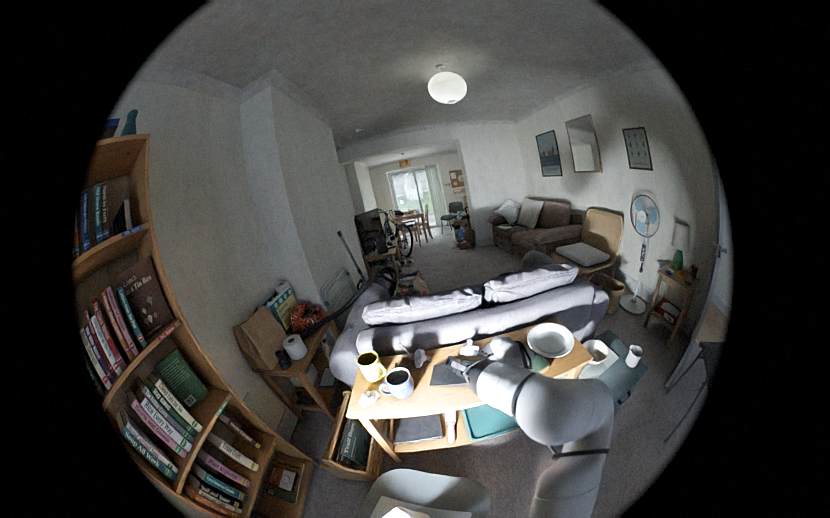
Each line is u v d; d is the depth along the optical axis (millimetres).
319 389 1172
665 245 743
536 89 1531
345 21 528
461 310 900
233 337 852
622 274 1463
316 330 1194
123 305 158
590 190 1778
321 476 687
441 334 808
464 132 3138
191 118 489
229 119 826
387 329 892
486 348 712
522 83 1451
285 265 1352
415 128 3129
